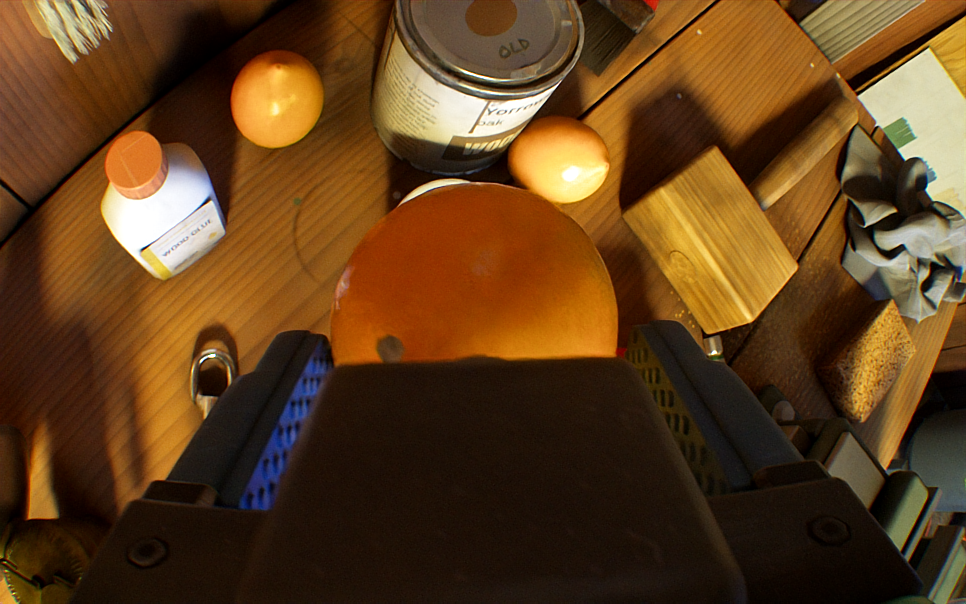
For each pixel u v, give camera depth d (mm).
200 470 74
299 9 431
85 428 329
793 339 502
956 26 967
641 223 451
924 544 384
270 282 387
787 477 70
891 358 500
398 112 380
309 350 113
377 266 111
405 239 111
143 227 280
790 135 552
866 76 1256
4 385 313
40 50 248
